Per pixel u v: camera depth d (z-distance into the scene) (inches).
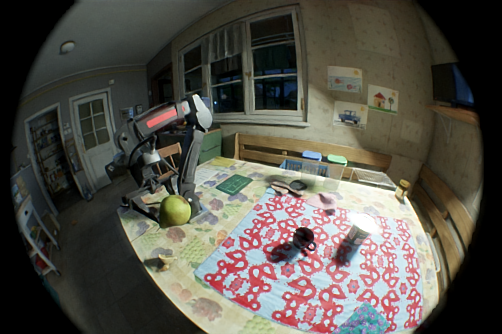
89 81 45.70
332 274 9.60
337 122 37.70
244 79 50.18
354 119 34.07
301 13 26.13
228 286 9.96
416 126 20.54
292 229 16.52
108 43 30.92
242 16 35.94
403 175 28.03
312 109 40.76
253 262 12.57
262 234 16.23
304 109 43.23
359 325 3.13
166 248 13.64
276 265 11.99
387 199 17.80
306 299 7.86
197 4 31.92
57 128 44.38
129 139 9.91
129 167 10.17
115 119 77.27
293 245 14.15
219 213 20.26
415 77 14.47
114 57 48.66
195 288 9.45
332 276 9.39
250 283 10.26
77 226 34.12
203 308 7.54
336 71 31.12
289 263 12.01
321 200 21.00
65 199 50.20
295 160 48.98
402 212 13.55
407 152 25.32
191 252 13.60
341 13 19.12
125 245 36.69
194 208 18.70
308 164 43.03
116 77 65.68
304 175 29.98
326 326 4.66
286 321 6.18
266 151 56.78
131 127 9.91
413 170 24.84
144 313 15.54
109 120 74.25
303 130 45.31
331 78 33.04
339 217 17.03
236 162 38.92
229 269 11.81
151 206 21.15
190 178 17.07
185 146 16.83
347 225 15.29
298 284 9.55
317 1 20.34
